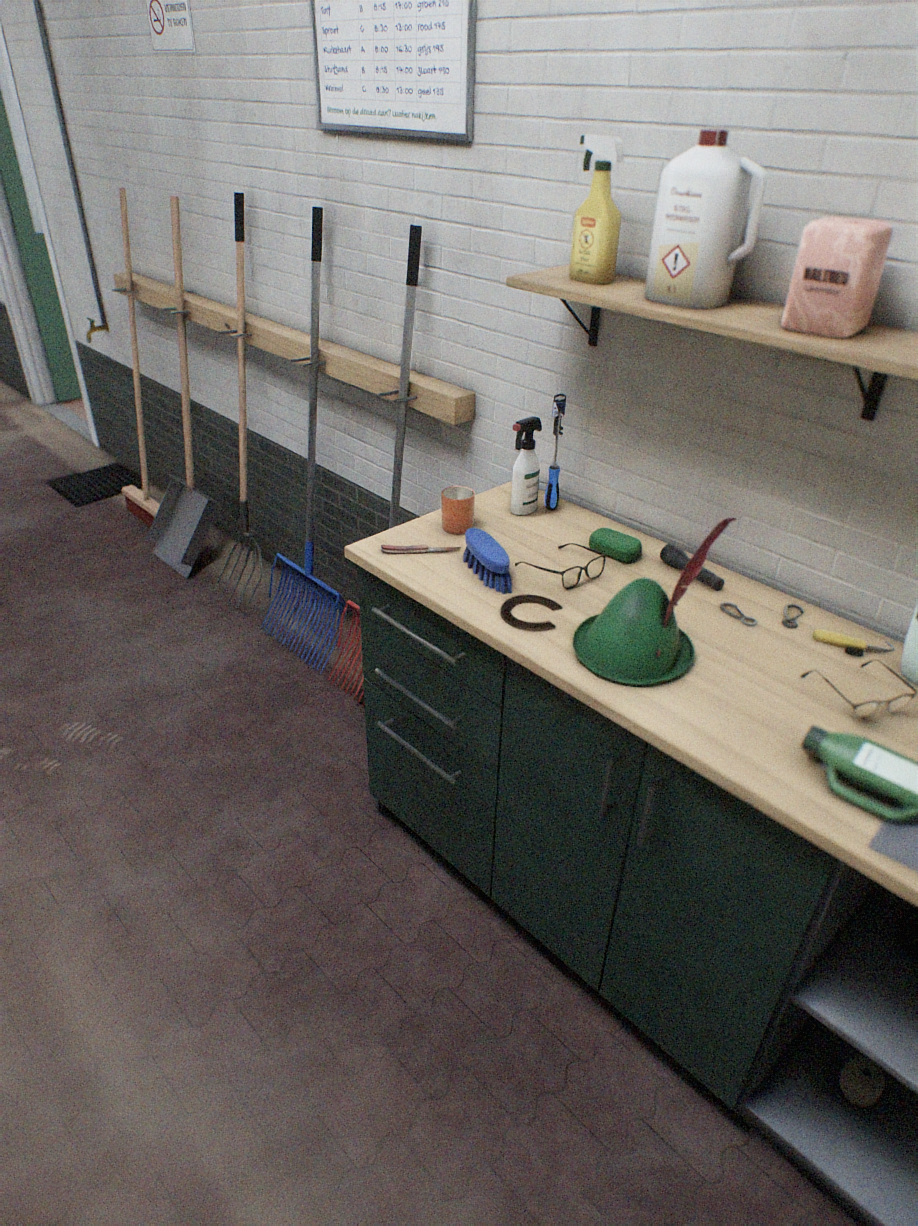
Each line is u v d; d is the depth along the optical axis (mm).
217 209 2943
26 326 5127
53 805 2454
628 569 1884
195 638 3188
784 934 1390
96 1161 1655
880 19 1314
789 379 1636
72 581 3531
